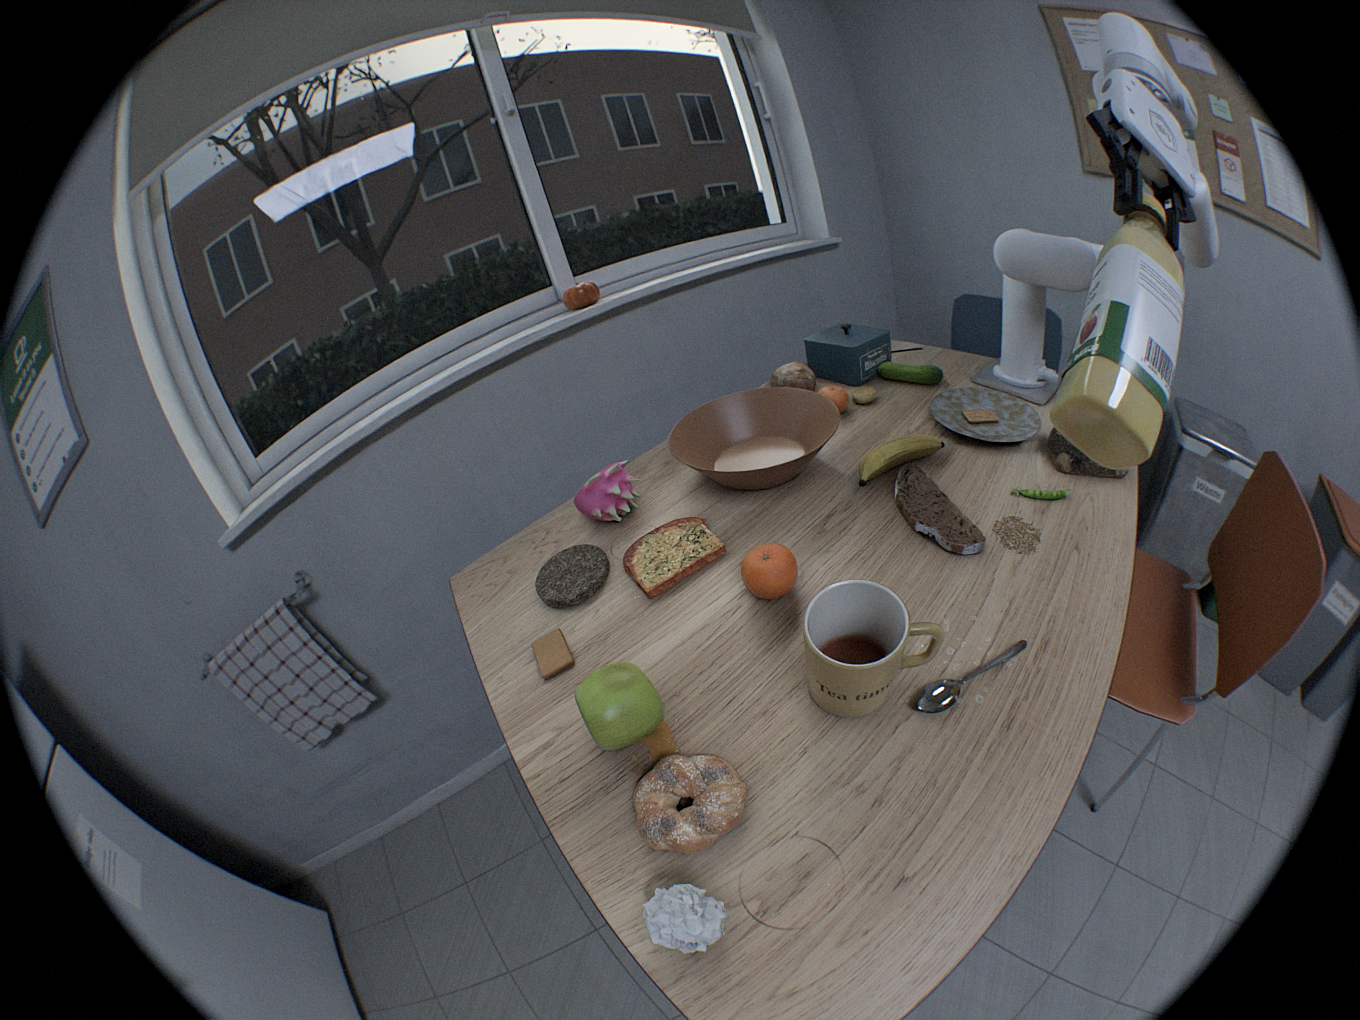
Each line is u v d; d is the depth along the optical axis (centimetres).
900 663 27.7
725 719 33.9
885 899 17.3
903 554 43.0
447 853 79.5
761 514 55.7
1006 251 46.4
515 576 58.9
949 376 74.4
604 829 27.4
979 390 63.4
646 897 21.9
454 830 86.1
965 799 21.1
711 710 35.0
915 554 42.4
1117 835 34.4
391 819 83.7
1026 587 33.3
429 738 87.8
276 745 57.9
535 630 48.9
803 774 27.8
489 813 90.9
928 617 35.6
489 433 76.8
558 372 81.3
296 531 56.4
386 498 67.3
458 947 53.8
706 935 16.2
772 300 109.2
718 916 17.6
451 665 86.7
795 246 103.1
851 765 27.1
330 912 53.0
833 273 121.0
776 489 59.3
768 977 14.7
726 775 27.7
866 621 33.2
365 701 67.7
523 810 91.2
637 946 18.4
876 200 122.7
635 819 27.8
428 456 70.4
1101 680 22.0
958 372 75.0
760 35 71.2
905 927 14.9
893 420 66.0
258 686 49.9
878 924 15.9
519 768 33.5
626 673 32.7
